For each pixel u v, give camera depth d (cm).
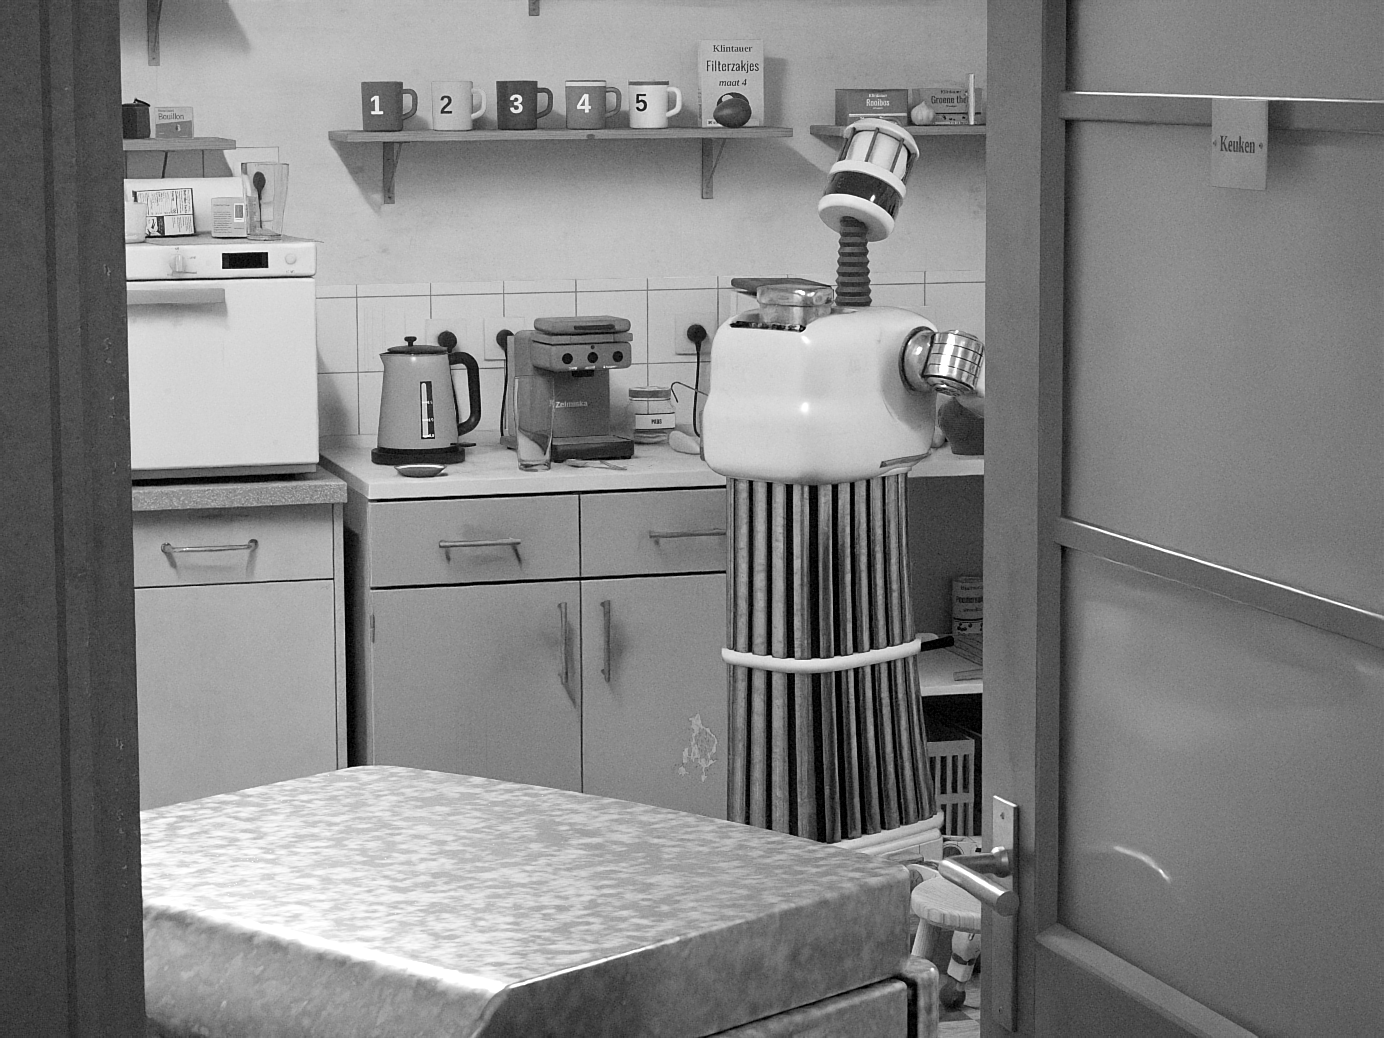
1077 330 269.1
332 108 697.5
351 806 340.0
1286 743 239.6
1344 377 229.6
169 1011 291.5
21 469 160.0
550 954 284.3
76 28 158.2
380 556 650.6
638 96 701.3
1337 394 230.6
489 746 661.1
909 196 733.4
